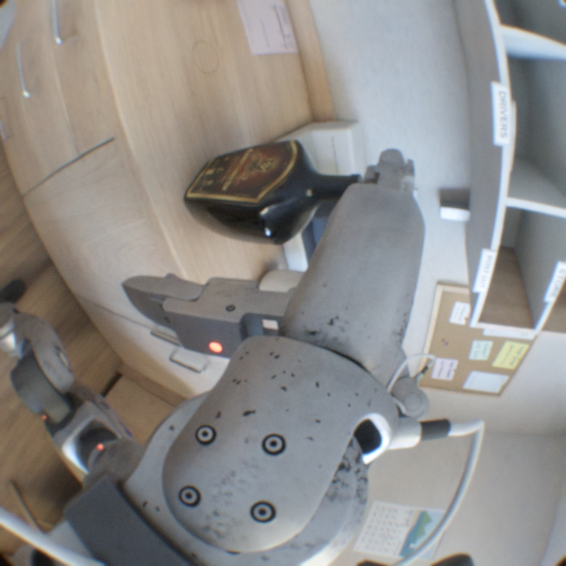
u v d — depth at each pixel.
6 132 0.419
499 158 0.291
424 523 0.886
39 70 0.241
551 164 0.316
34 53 0.216
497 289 0.499
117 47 0.186
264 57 0.414
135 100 0.234
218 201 0.289
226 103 0.360
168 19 0.223
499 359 0.834
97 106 0.255
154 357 0.748
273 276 0.490
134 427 0.884
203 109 0.325
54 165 0.383
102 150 0.302
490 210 0.367
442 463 1.126
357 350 0.076
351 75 0.540
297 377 0.064
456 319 0.831
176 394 0.990
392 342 0.081
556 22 0.102
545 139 0.319
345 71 0.539
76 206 0.428
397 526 0.921
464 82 0.428
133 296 0.132
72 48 0.200
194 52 0.280
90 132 0.289
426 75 0.462
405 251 0.086
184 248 0.343
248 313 0.107
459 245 0.691
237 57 0.354
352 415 0.060
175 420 0.064
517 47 0.204
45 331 0.373
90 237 0.472
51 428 0.302
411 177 0.128
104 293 0.625
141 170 0.267
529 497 0.718
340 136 0.494
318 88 0.569
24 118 0.340
